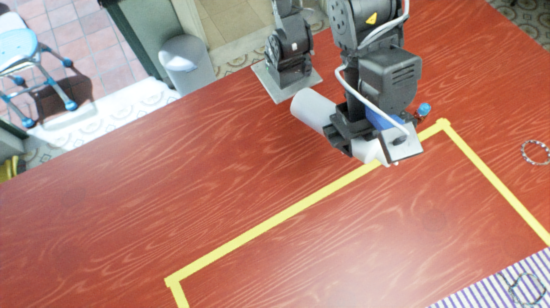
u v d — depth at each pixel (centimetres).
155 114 85.1
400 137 37.6
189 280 67.4
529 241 68.4
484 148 77.8
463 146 78.2
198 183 76.5
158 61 181.3
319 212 72.6
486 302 63.7
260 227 71.6
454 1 98.8
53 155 184.9
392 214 71.9
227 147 80.3
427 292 65.0
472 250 68.1
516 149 77.4
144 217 73.4
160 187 76.4
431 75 87.4
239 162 78.4
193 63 162.4
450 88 85.4
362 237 70.0
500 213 71.1
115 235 71.9
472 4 98.0
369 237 69.9
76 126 192.7
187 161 79.0
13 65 163.6
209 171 77.7
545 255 67.0
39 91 204.8
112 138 82.5
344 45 40.9
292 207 73.3
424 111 75.8
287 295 65.6
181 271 68.2
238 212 73.2
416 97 84.6
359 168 76.7
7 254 70.9
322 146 79.5
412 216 71.5
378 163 77.1
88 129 191.5
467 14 96.4
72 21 230.4
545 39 208.7
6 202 76.1
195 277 67.6
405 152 39.1
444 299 64.2
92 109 197.5
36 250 71.1
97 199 75.6
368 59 38.8
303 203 73.6
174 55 162.8
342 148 52.4
